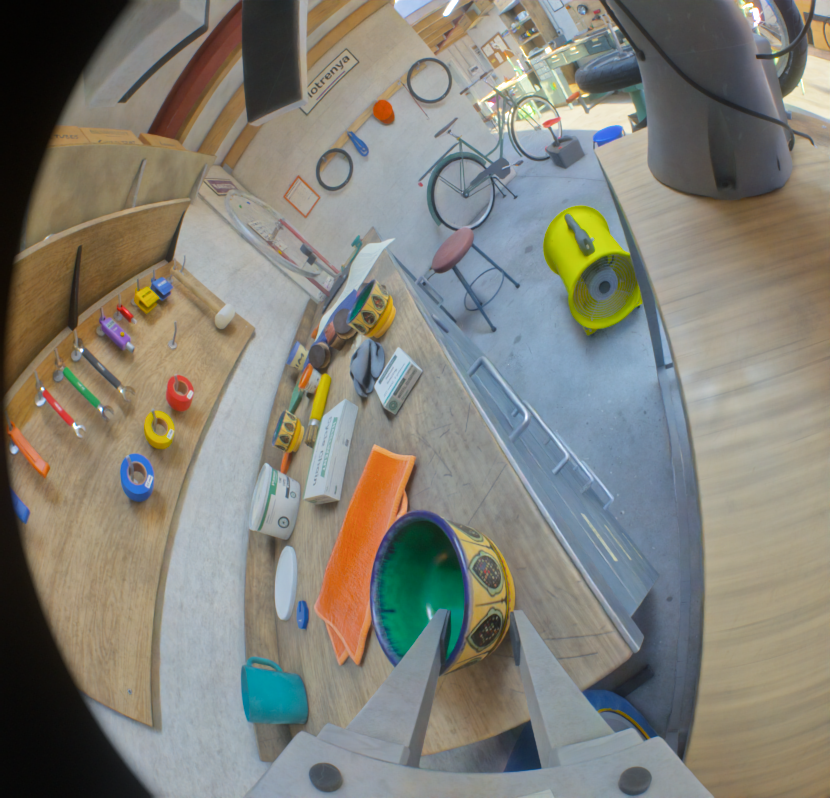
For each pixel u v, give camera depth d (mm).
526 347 1562
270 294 1168
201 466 404
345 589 244
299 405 741
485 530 197
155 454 278
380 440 339
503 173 2456
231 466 494
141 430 259
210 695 128
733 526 131
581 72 898
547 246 1315
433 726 134
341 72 1526
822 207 131
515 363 1559
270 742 146
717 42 106
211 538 336
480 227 2721
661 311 235
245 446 574
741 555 119
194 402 451
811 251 139
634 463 957
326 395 557
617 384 1138
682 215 259
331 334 614
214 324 655
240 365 720
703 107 172
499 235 2378
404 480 256
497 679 136
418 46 1692
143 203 378
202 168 718
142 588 123
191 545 281
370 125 1964
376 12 1290
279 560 398
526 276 1855
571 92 3085
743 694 70
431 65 1865
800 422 120
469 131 2422
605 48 1875
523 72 3363
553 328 1501
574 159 2223
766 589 97
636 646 109
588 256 1004
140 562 144
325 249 2357
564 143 2293
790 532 100
